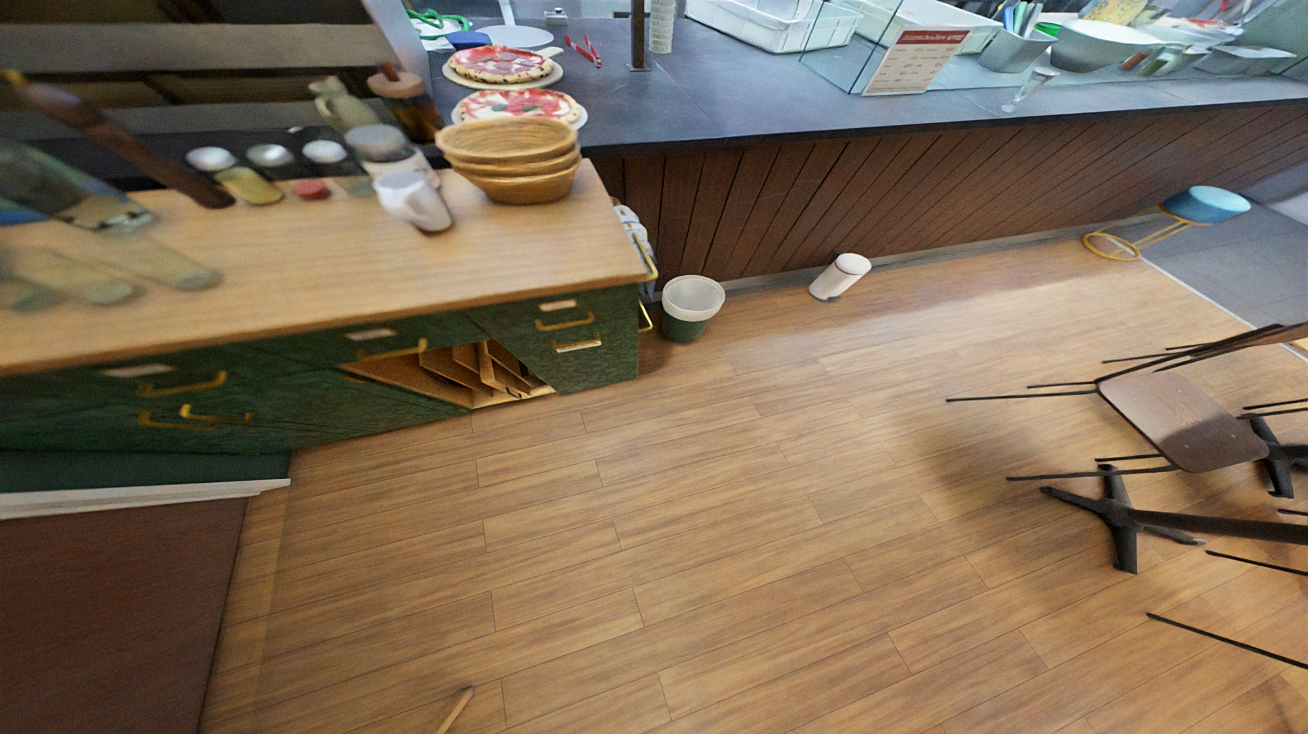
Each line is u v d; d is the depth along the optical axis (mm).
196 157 494
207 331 441
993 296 1800
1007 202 1514
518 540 1059
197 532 925
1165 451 907
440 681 878
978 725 898
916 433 1342
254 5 619
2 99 607
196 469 894
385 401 853
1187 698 955
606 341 832
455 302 502
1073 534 1174
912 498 1205
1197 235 2244
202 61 565
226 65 576
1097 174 1468
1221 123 1315
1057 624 1030
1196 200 1698
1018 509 1208
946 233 1671
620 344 877
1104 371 1572
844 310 1676
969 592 1060
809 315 1644
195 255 510
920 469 1264
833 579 1056
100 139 444
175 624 828
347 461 1152
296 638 905
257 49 567
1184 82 1215
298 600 948
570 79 894
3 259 483
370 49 601
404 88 576
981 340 1627
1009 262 1964
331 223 566
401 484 1124
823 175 1047
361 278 506
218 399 629
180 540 887
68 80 615
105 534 771
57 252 496
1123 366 1596
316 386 675
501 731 837
